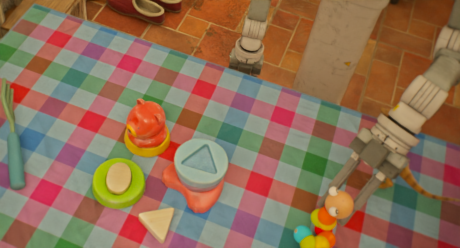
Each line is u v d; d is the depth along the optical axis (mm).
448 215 1004
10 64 1169
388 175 860
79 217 950
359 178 1043
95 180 974
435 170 1067
